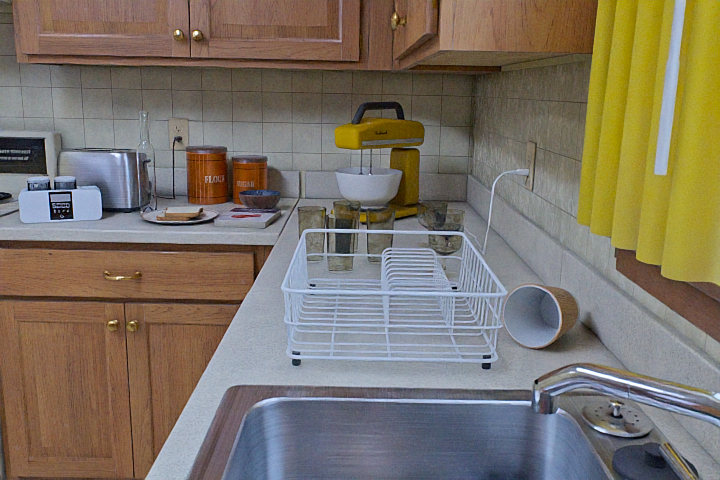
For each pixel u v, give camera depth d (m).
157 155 2.467
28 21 2.060
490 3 1.006
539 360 1.024
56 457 2.062
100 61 2.107
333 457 0.890
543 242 1.454
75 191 1.972
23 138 2.374
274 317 1.191
